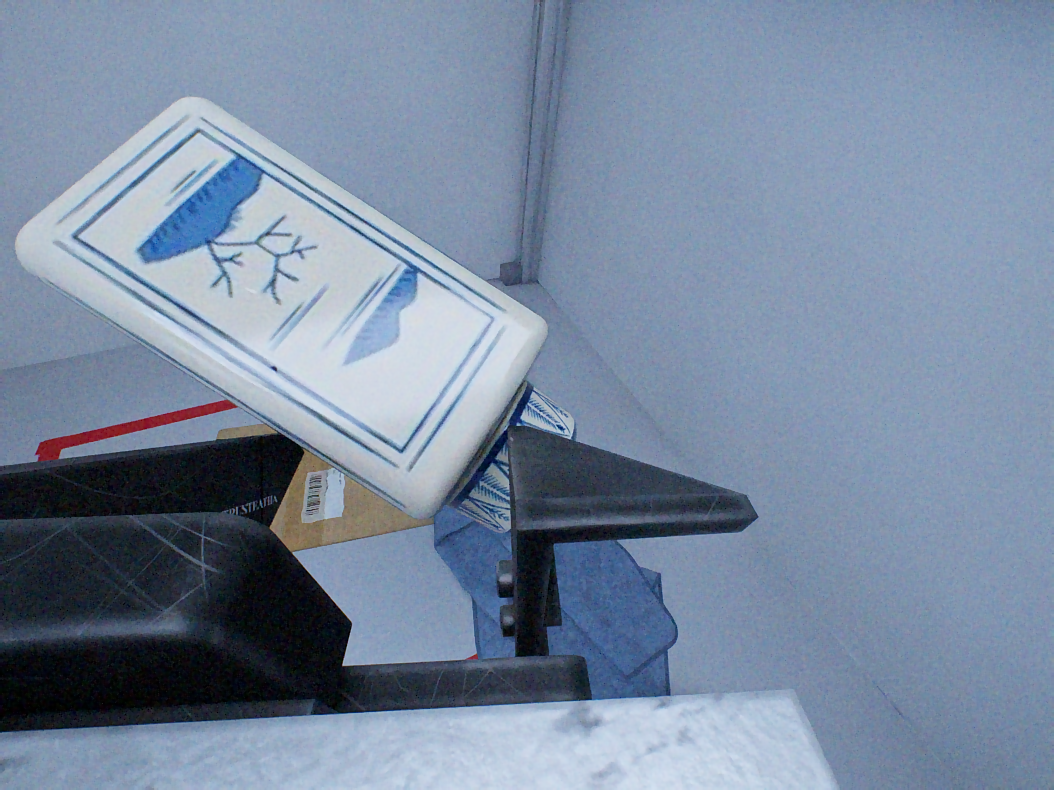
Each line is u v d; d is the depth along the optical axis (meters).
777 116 0.353
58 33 0.418
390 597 0.442
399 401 0.104
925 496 0.331
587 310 0.733
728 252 0.435
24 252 0.094
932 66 0.261
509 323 0.115
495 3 0.547
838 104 0.311
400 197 0.678
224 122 0.109
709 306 0.479
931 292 0.292
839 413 0.375
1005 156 0.244
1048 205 0.234
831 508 0.409
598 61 0.533
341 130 0.578
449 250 0.789
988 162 0.250
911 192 0.287
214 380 0.099
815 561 0.443
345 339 0.104
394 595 0.444
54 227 0.095
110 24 0.428
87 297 0.096
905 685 0.390
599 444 0.602
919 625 0.363
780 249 0.383
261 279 0.102
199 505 0.085
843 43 0.298
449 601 0.444
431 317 0.110
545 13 0.547
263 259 0.104
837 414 0.377
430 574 0.461
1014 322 0.259
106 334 0.642
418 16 0.524
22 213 0.503
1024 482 0.275
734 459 0.510
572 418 0.157
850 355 0.353
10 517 0.053
